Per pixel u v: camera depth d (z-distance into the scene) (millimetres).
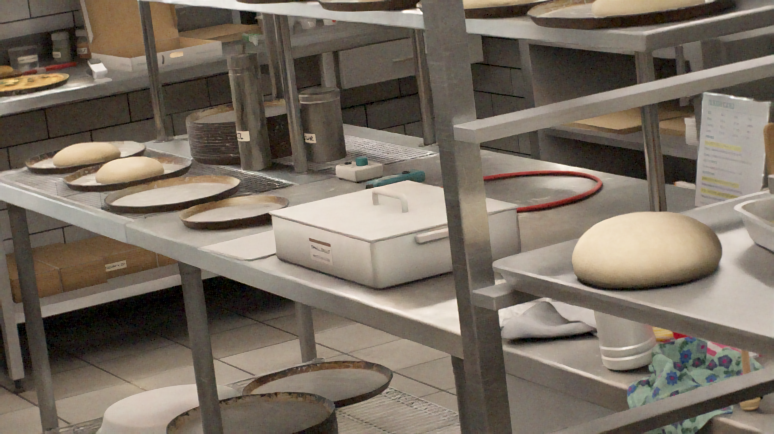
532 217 4343
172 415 5398
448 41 1793
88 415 6678
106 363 7239
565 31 3980
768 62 1920
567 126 7468
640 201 4366
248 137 5175
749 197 1944
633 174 7717
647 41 3782
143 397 5584
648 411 1909
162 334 7523
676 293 1727
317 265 4101
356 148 5330
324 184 4925
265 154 5193
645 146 3847
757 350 1544
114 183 5144
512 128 1793
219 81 8015
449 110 1801
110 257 7276
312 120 5169
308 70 7632
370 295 3888
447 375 6631
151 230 4663
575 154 7594
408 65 7506
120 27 7448
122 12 7458
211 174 5366
